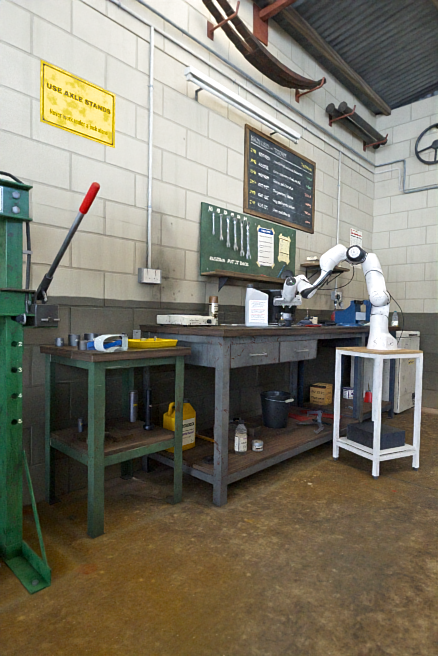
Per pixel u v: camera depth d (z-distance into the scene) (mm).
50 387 1995
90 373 1708
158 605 1324
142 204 2416
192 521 1873
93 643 1164
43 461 2043
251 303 2497
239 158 3035
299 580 1464
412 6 3275
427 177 4392
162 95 2497
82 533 1751
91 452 1711
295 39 3513
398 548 1680
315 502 2090
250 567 1535
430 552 1655
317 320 3669
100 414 1714
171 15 2520
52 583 1421
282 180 3422
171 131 2555
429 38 3657
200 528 1812
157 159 2483
